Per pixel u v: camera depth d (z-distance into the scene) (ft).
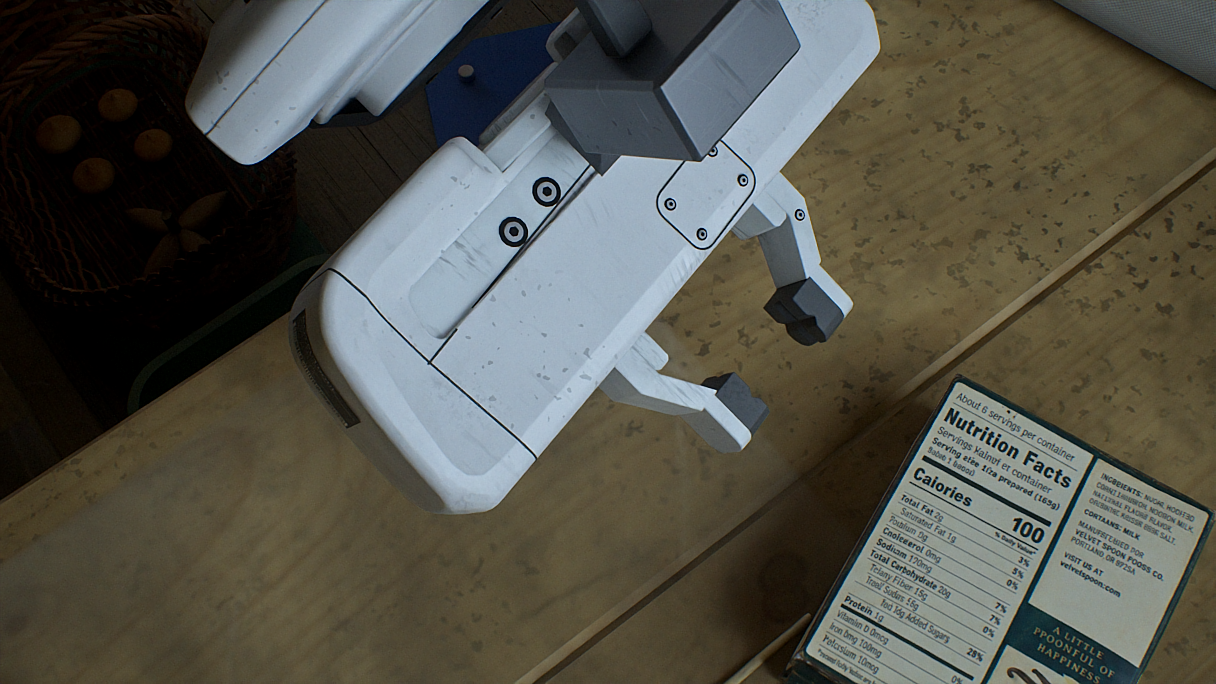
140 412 1.558
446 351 1.140
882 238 1.624
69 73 5.036
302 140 5.050
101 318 4.302
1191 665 1.405
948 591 1.320
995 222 1.629
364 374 1.095
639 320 1.211
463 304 1.160
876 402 1.537
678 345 1.573
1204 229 1.618
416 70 1.158
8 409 2.987
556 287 1.184
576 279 1.192
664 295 1.224
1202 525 1.345
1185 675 1.401
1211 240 1.611
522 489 1.505
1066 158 1.664
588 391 1.186
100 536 1.495
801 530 1.477
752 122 1.280
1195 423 1.516
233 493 1.512
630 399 1.266
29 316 4.408
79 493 1.517
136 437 1.543
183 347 4.126
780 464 1.509
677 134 0.980
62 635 1.450
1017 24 1.750
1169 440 1.508
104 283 4.686
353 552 1.480
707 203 1.250
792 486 1.505
